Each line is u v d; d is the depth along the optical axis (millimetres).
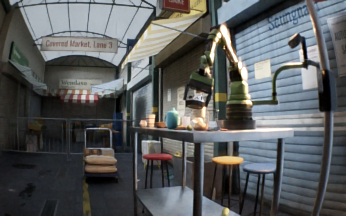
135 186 2015
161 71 6451
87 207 2549
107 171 3821
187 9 3816
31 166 4514
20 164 4522
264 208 2438
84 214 2316
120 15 8069
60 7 7259
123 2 7107
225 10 3077
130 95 10447
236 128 1106
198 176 899
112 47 7397
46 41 6682
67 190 3164
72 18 8459
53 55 12570
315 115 1952
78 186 3455
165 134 1152
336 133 1652
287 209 2149
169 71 5957
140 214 2461
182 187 2136
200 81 949
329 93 649
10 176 3314
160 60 5848
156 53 6330
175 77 5545
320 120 1882
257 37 2814
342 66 1546
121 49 11444
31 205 2250
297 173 2128
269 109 2635
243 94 1142
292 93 2292
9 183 2880
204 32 3791
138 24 8295
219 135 899
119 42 10691
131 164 5750
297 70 2190
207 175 2979
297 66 1038
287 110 2363
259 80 2813
